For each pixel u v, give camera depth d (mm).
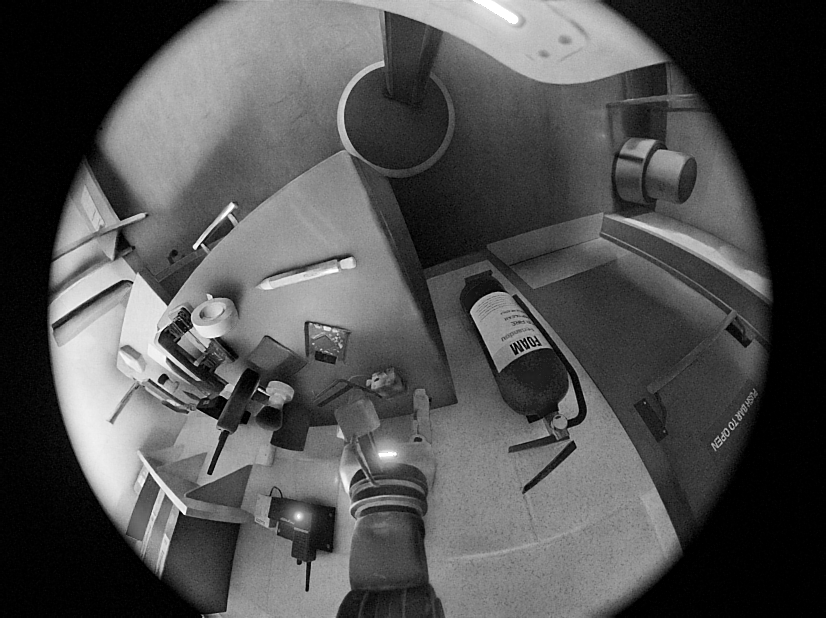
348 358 265
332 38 306
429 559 200
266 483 389
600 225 876
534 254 1015
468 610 109
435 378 320
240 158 548
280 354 243
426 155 532
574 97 437
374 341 244
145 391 575
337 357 257
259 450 458
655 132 389
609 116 450
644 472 151
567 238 944
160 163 397
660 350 355
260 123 477
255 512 294
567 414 312
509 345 335
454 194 793
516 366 302
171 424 674
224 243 137
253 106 419
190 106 302
